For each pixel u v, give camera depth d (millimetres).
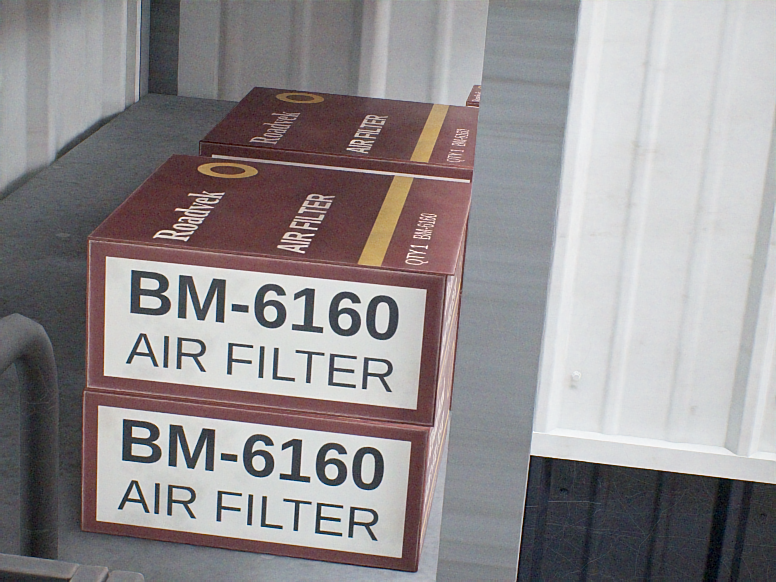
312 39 1736
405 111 1030
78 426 892
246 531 764
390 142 946
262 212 785
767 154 1713
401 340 726
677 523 1858
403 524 753
